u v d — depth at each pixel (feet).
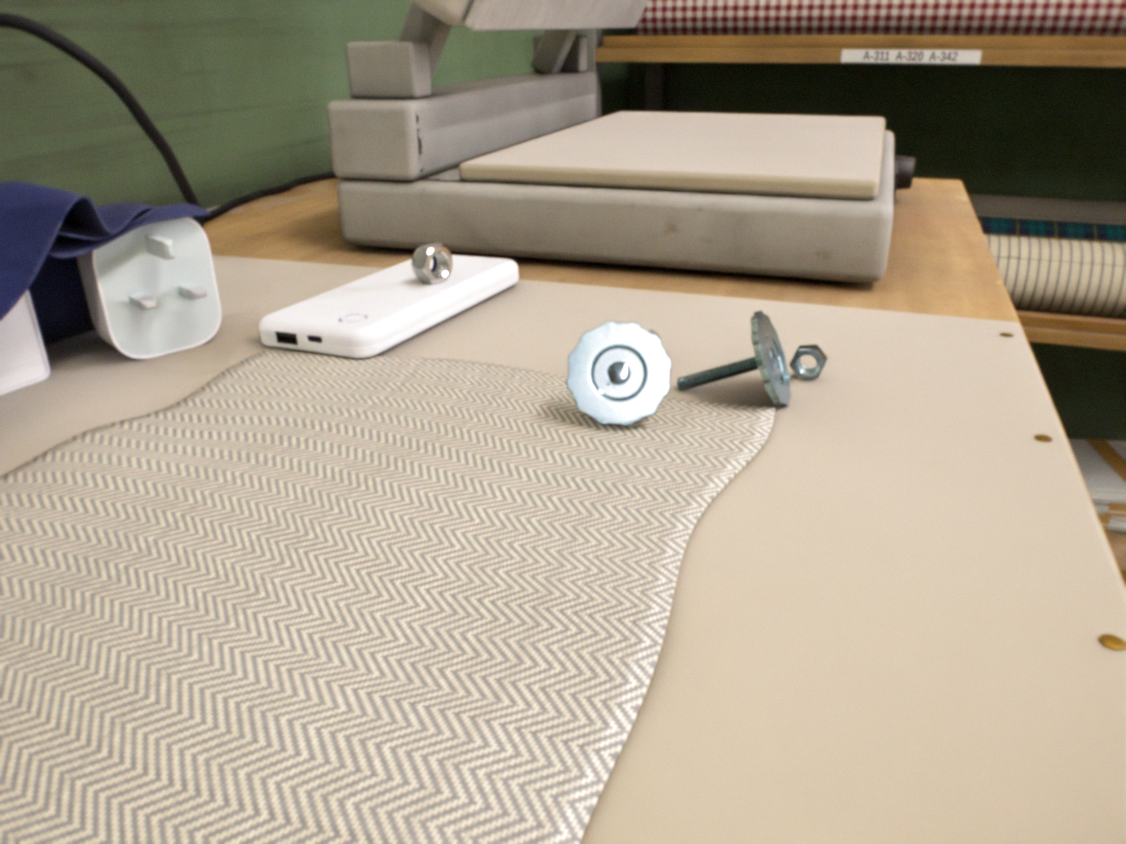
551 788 0.537
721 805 0.534
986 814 0.523
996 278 1.713
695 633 0.686
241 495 0.892
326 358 1.253
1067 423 6.401
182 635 0.673
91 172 2.137
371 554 0.789
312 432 1.022
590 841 0.511
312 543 0.807
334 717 0.585
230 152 2.595
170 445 0.989
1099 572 0.751
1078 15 4.118
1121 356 6.089
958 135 5.878
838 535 0.813
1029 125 5.710
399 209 1.886
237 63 2.569
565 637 0.669
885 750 0.571
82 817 0.524
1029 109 5.673
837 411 1.072
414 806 0.522
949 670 0.641
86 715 0.597
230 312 1.485
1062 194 5.808
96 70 1.448
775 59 4.468
